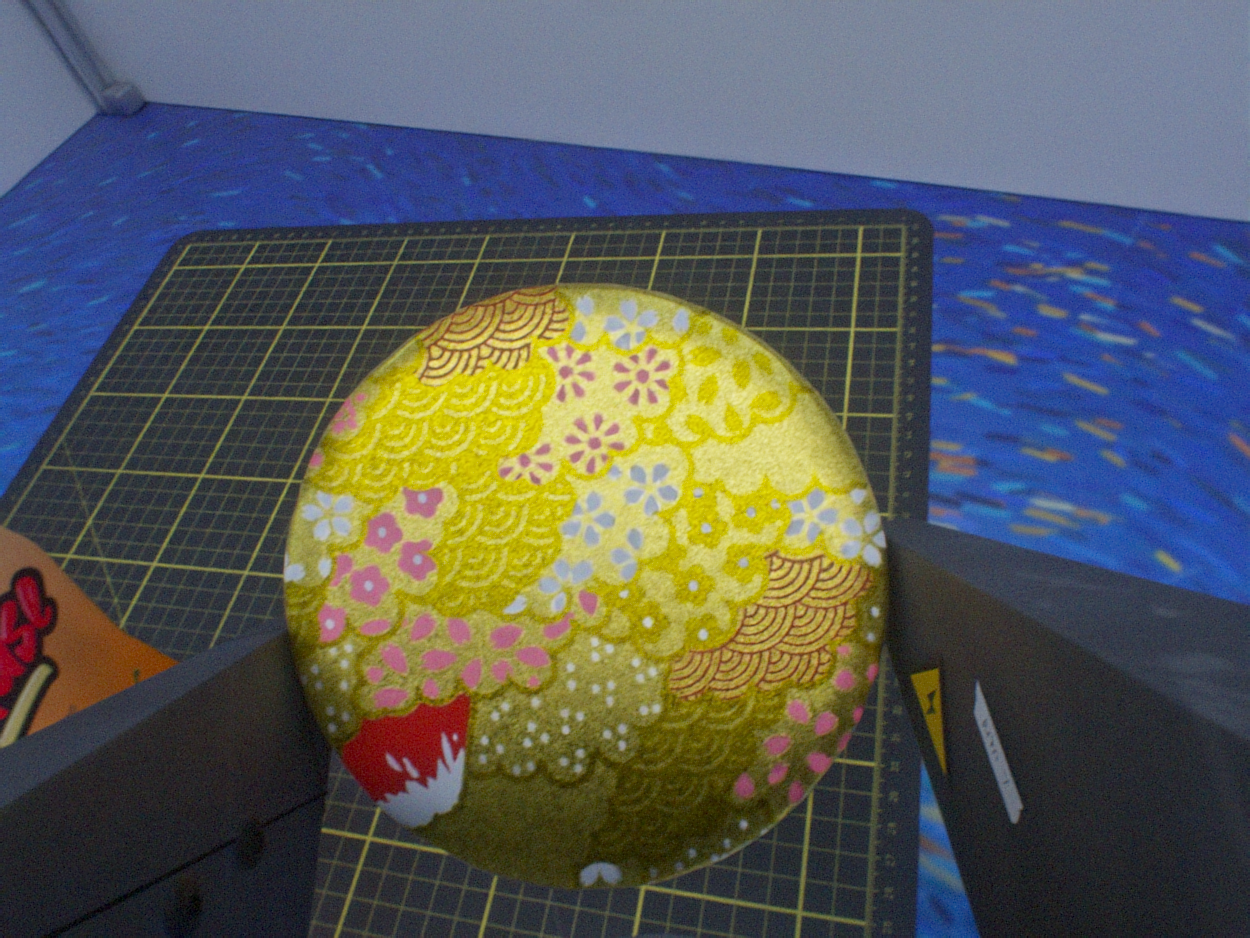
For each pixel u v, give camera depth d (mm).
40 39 658
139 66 672
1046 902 82
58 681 260
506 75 534
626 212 508
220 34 608
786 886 292
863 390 401
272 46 596
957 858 111
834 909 286
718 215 487
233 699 108
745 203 493
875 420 390
